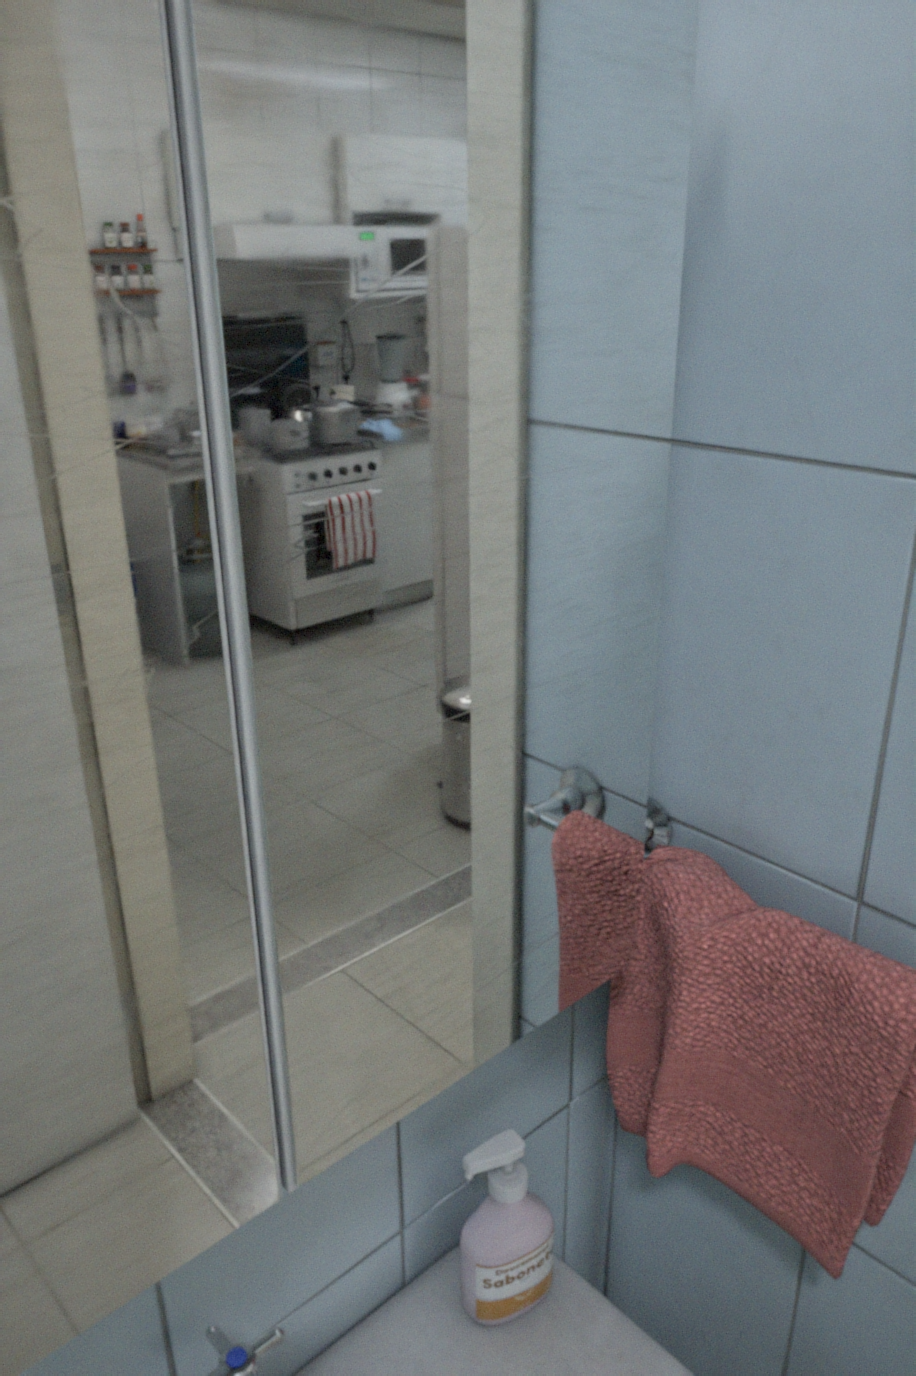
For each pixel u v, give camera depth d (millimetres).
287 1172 532
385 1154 820
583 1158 1036
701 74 680
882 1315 844
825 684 731
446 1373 814
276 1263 768
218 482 400
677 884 785
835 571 703
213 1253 721
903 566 667
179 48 346
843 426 672
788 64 637
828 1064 721
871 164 617
